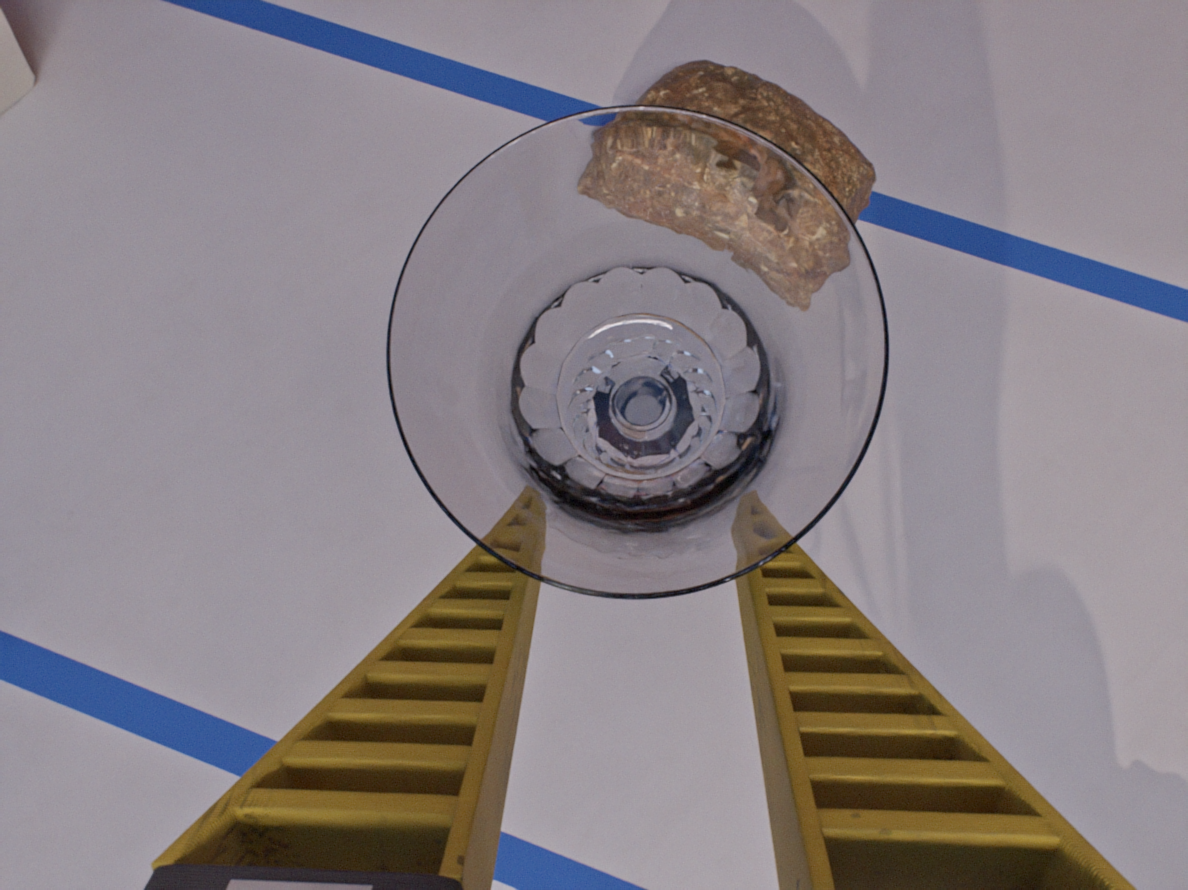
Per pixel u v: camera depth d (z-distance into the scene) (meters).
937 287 0.558
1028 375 0.544
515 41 0.599
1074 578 0.511
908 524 0.517
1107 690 0.495
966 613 0.505
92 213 0.558
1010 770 0.117
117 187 0.563
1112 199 0.577
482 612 0.155
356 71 0.590
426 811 0.112
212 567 0.502
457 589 0.164
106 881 0.458
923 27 0.609
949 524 0.518
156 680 0.485
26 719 0.478
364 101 0.584
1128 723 0.491
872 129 0.587
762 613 0.152
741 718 0.487
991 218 0.572
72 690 0.482
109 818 0.466
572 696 0.488
